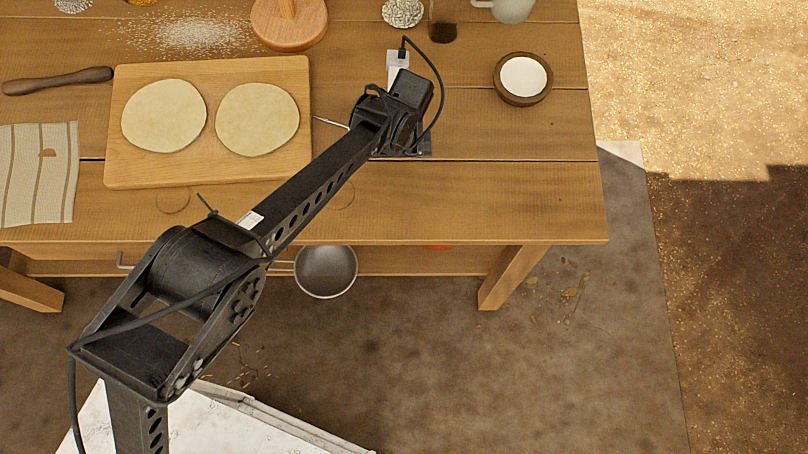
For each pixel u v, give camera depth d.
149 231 1.002
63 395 1.699
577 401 1.734
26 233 0.995
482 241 1.018
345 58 1.133
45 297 1.699
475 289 1.841
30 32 1.133
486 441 1.689
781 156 2.039
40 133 1.057
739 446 1.707
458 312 1.815
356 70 1.124
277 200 0.587
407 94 0.858
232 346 1.760
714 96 2.115
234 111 1.054
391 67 0.926
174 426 0.872
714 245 1.919
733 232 1.936
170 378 0.433
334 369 1.746
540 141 1.082
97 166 1.040
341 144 0.708
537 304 1.831
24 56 1.114
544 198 1.044
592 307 1.832
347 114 1.089
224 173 1.018
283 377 1.734
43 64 1.109
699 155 2.031
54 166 1.036
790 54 2.187
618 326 1.814
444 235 1.014
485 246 1.684
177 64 1.091
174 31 1.141
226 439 0.868
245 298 0.494
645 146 2.037
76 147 1.050
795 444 1.714
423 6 1.180
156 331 0.460
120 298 0.456
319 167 0.656
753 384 1.769
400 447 1.677
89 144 1.053
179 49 1.129
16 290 1.568
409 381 1.740
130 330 0.455
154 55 1.123
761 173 2.014
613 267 1.879
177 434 0.868
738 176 2.008
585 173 1.063
